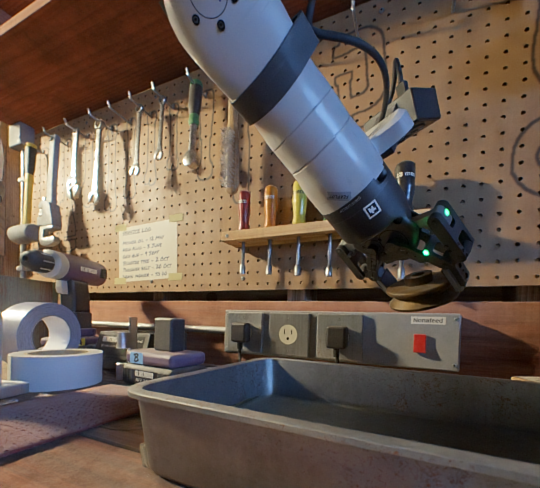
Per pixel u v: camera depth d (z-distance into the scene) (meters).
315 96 0.230
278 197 0.614
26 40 0.664
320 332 0.530
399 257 0.325
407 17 0.513
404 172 0.469
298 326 0.547
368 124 0.345
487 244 0.465
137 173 0.717
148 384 0.211
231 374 0.301
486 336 0.468
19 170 1.141
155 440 0.189
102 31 0.637
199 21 0.191
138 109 0.733
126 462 0.214
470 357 0.477
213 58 0.207
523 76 0.447
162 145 0.746
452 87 0.485
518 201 0.449
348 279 0.555
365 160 0.255
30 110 0.893
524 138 0.446
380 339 0.496
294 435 0.143
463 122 0.479
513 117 0.452
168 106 0.738
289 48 0.208
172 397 0.176
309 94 0.228
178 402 0.168
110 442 0.251
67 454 0.223
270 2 0.194
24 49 0.687
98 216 0.847
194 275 0.711
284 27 0.204
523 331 0.449
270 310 0.625
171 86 0.734
